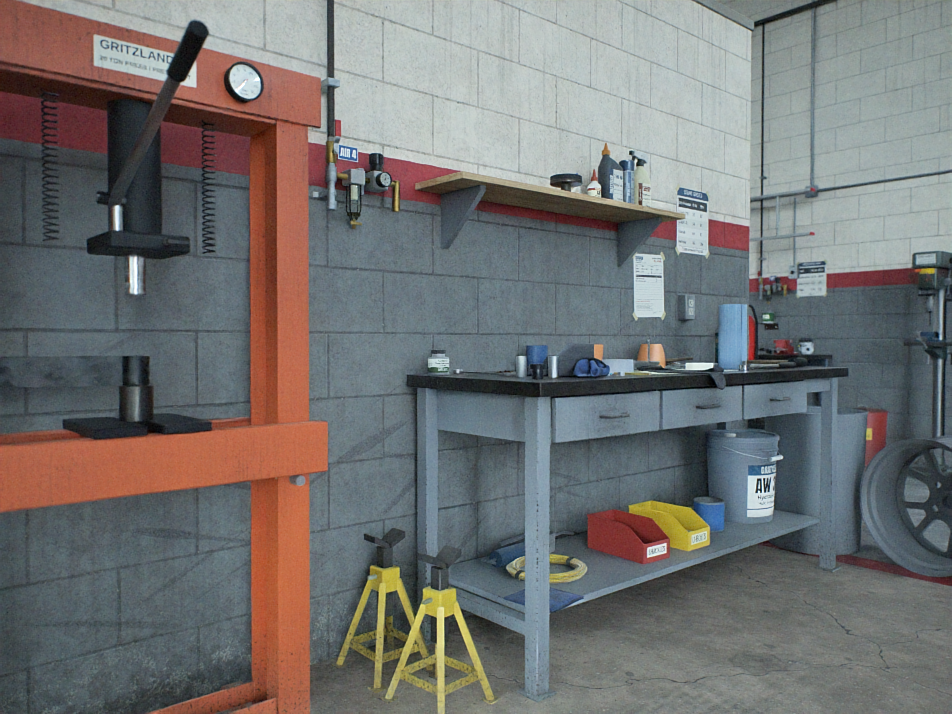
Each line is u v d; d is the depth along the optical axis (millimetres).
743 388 2774
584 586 2380
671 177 3493
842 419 3479
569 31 3027
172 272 2027
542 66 2930
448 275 2644
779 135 6958
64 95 1544
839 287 6565
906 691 2150
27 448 1395
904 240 6167
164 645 2029
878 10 6296
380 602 2231
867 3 6362
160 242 1555
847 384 6524
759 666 2314
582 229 3097
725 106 3781
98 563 1918
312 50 2287
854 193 6460
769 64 7023
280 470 1726
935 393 5689
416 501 2569
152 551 2005
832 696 2119
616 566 2592
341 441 2374
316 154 2301
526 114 2878
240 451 1663
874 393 6358
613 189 2977
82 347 1886
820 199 6680
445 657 2184
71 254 1867
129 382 1603
